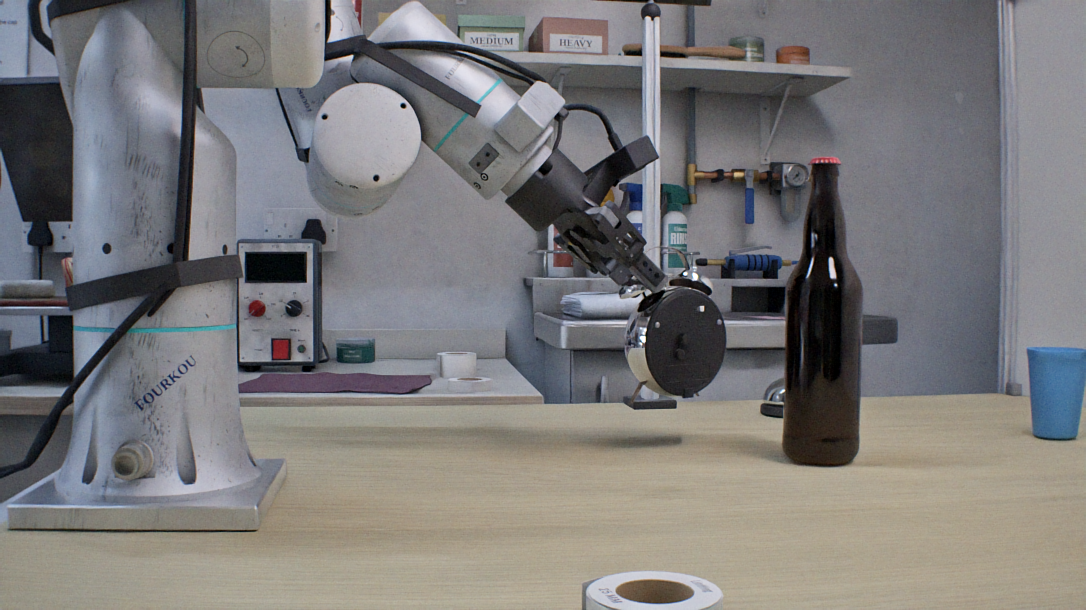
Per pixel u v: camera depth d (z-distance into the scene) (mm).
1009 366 1404
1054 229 1306
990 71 2079
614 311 1542
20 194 1572
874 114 2051
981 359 2104
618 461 914
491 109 899
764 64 1789
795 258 2044
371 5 1924
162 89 667
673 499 755
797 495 763
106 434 657
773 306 2004
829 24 2032
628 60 1760
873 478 822
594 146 1986
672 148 2005
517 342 1986
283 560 582
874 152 2055
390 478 831
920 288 2080
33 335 1876
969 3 2067
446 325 1969
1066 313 1282
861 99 2047
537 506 734
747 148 2022
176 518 638
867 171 2055
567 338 1487
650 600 473
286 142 1918
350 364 1811
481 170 914
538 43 1813
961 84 2072
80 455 664
